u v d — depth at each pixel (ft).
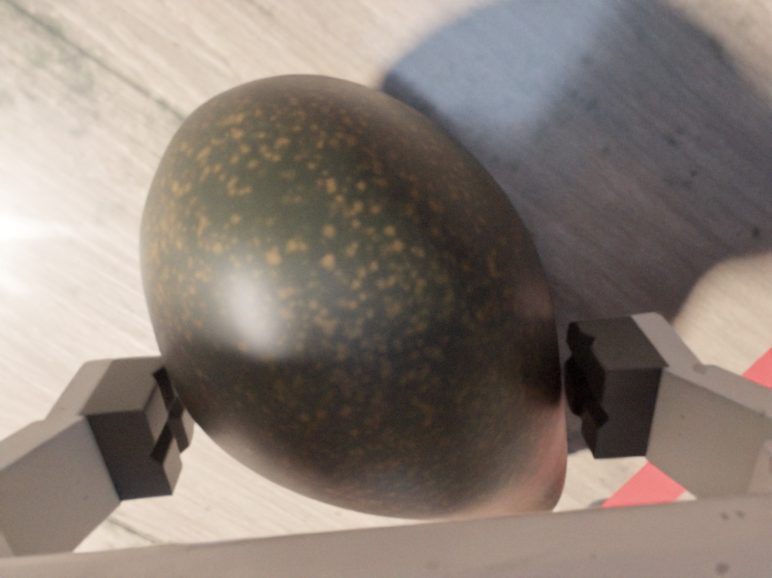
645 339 0.308
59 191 0.440
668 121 0.415
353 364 0.224
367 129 0.240
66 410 0.287
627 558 0.165
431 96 0.411
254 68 0.406
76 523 0.288
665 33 0.394
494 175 0.431
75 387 0.303
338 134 0.234
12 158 0.431
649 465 0.525
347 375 0.225
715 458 0.276
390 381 0.228
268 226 0.219
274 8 0.392
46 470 0.269
